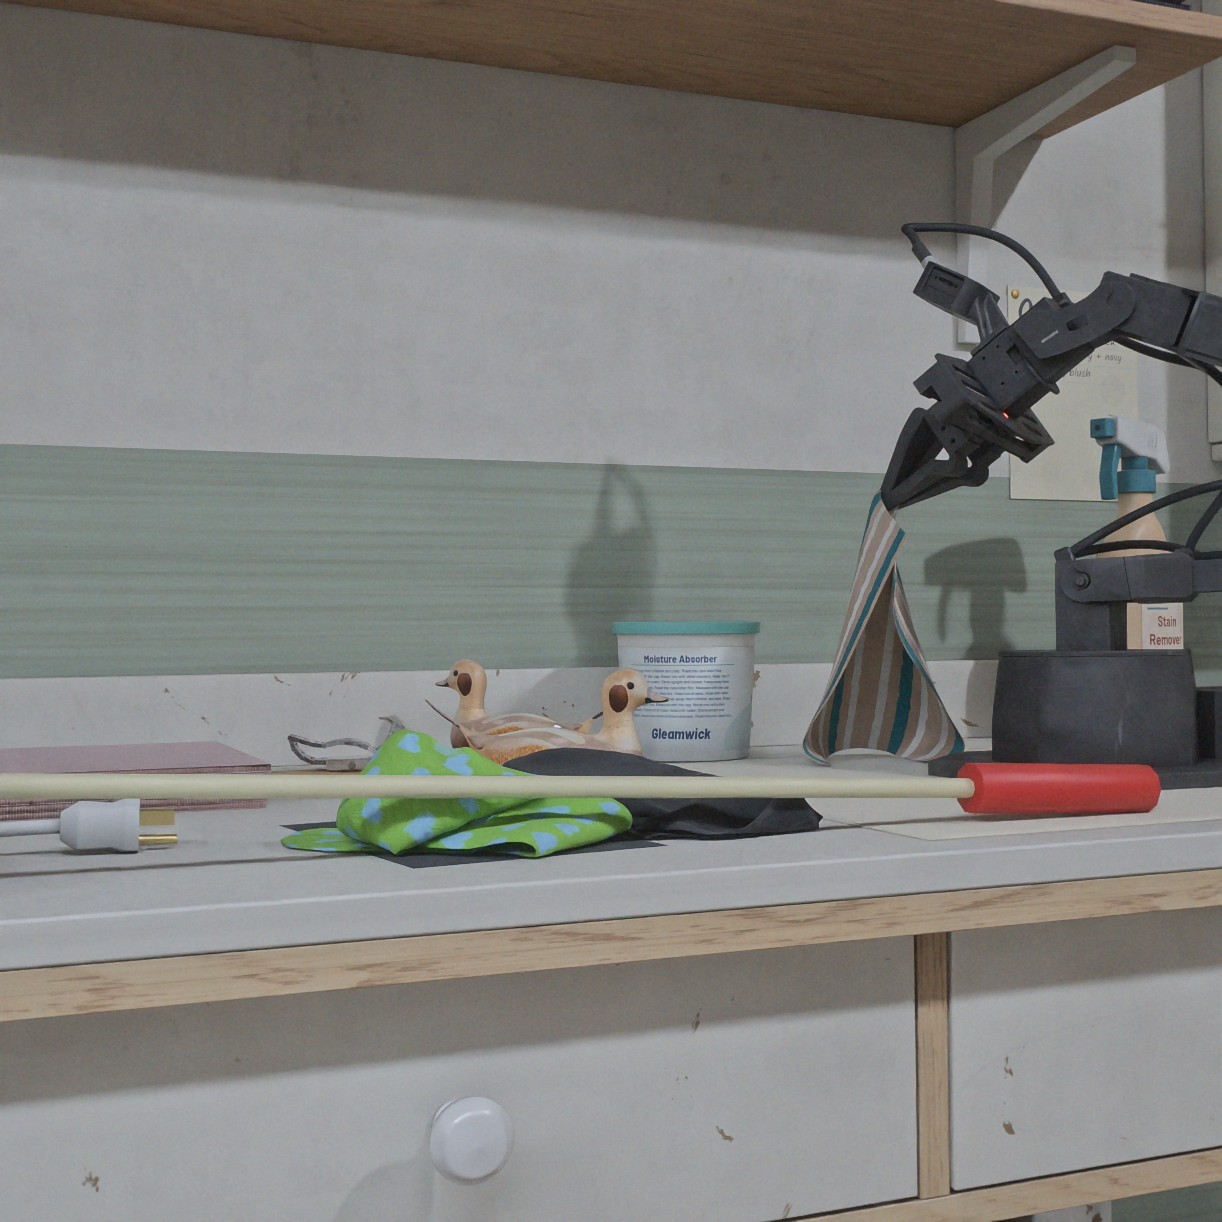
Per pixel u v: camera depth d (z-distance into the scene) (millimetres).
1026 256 1105
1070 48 1249
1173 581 990
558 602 1294
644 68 1283
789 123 1382
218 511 1192
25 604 1139
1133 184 1524
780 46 1238
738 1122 685
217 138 1196
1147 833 743
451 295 1264
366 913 593
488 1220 642
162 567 1176
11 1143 574
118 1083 588
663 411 1332
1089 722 982
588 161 1310
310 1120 615
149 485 1173
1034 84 1331
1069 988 752
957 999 728
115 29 1169
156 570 1174
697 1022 678
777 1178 692
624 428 1319
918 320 1429
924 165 1434
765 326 1370
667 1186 672
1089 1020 756
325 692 1191
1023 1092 741
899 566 1418
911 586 1422
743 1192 685
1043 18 1187
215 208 1195
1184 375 1544
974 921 697
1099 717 980
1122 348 1513
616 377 1317
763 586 1366
